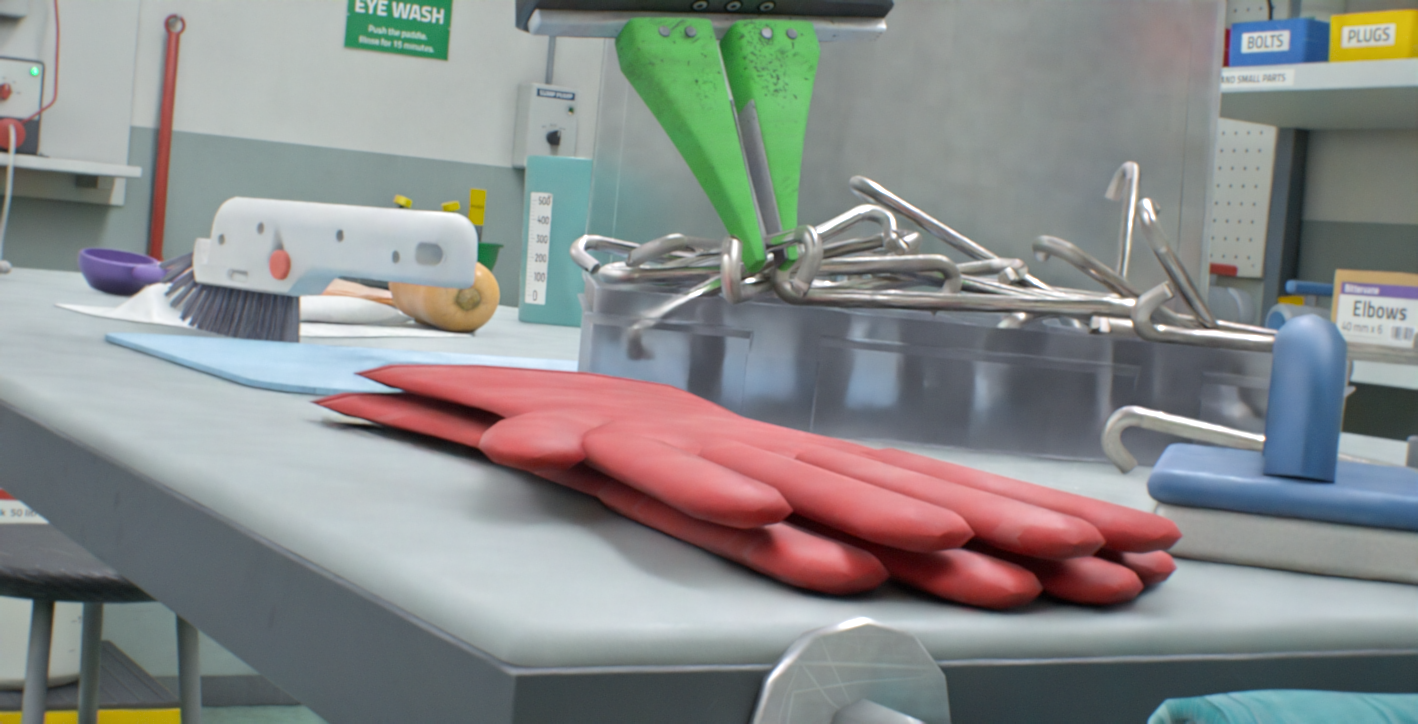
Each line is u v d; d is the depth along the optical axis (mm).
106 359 795
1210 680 379
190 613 457
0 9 3634
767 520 376
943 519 366
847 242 831
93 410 588
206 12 3874
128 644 3908
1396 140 3181
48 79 3734
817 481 401
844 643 335
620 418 509
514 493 482
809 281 717
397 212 931
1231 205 3465
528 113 4142
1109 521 391
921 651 343
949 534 364
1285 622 393
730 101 757
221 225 1014
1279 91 2803
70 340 889
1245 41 2908
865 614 354
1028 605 381
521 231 4230
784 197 750
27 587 1927
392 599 357
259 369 774
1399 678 404
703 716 326
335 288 1747
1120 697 369
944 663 349
